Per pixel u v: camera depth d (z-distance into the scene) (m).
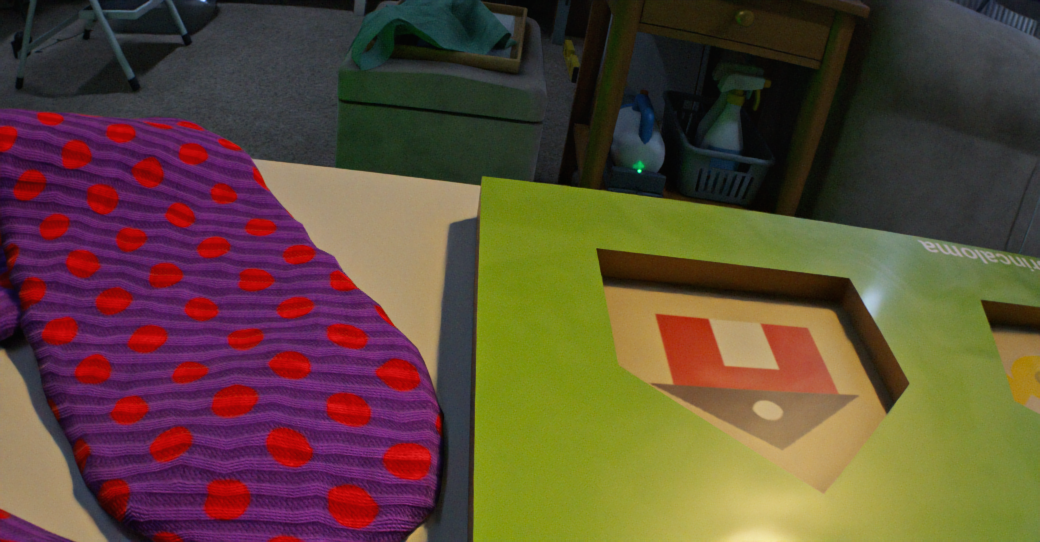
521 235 0.167
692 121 1.693
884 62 1.236
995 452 0.129
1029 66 1.220
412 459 0.119
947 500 0.117
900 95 1.255
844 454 0.135
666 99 1.608
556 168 1.857
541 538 0.102
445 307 0.160
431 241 0.179
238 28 2.416
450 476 0.123
